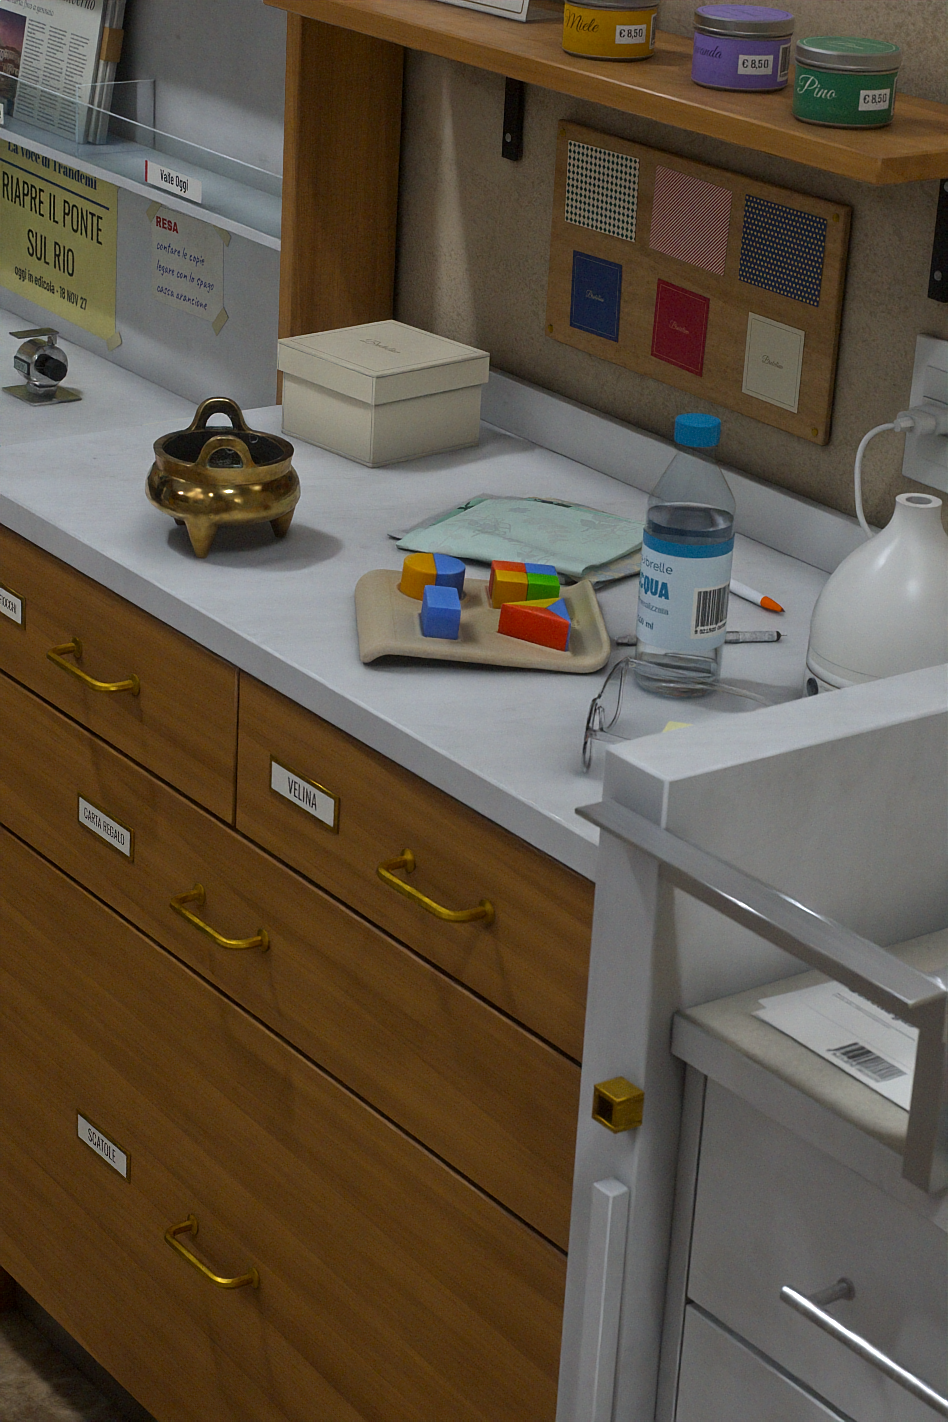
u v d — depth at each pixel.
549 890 2.038
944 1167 1.664
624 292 2.665
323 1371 2.416
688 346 2.607
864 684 1.938
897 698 1.919
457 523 2.539
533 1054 2.090
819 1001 1.869
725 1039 1.820
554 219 2.728
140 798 2.490
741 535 2.583
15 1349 2.965
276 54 3.025
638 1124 1.859
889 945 1.952
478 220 2.838
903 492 2.439
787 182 2.483
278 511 2.451
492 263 2.833
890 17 2.353
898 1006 1.648
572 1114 2.065
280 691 2.271
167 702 2.423
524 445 2.793
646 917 1.819
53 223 3.465
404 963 2.204
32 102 3.333
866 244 2.421
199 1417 2.611
